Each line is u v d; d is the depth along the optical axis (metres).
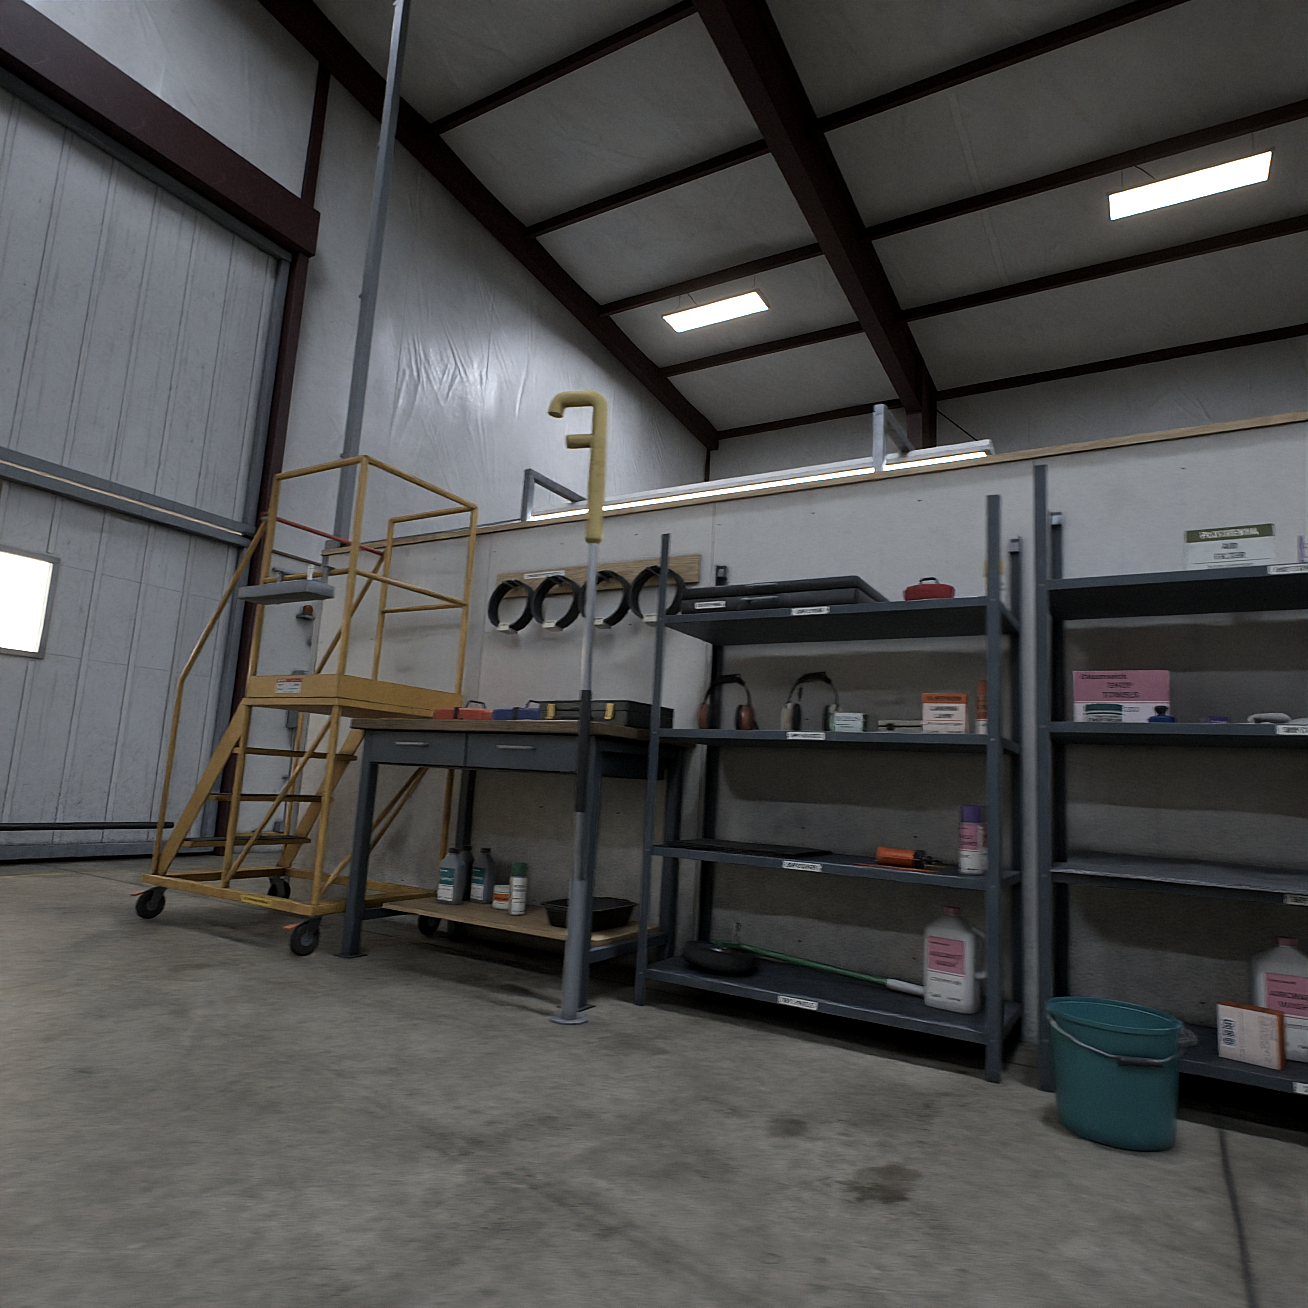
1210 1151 1.838
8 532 5.343
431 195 8.643
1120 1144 1.821
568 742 2.845
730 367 11.928
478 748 3.047
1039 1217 1.499
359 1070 2.031
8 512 5.346
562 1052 2.252
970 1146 1.791
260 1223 1.333
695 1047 2.362
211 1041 2.178
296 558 7.089
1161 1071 1.830
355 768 4.334
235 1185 1.448
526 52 7.461
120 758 5.880
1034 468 2.417
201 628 6.409
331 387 7.531
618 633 3.623
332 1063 2.069
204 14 6.551
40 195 5.547
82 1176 1.449
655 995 2.918
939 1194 1.565
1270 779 2.389
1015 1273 1.315
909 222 8.853
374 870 4.149
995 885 2.279
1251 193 8.117
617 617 3.537
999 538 2.423
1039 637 2.340
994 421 11.577
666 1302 1.190
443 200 8.788
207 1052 2.095
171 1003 2.493
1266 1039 2.014
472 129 8.335
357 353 4.905
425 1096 1.893
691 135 8.129
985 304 10.084
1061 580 2.339
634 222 9.338
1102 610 2.556
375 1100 1.854
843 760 3.031
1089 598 2.420
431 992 2.786
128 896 4.321
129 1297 1.133
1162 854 2.493
